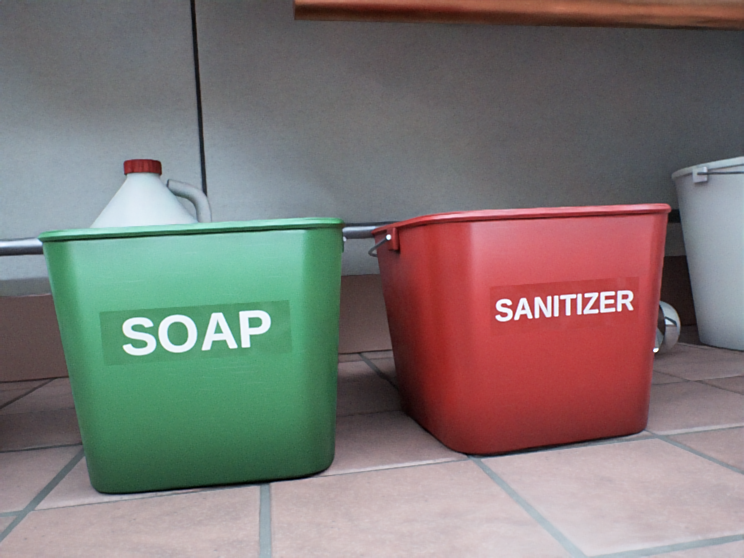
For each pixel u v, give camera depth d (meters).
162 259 0.393
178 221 0.697
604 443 0.458
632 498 0.356
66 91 0.899
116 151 0.913
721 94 1.097
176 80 0.926
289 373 0.411
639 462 0.414
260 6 0.946
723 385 0.627
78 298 0.390
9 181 0.887
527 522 0.332
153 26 0.919
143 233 0.388
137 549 0.326
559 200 1.044
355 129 0.977
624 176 1.066
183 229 0.389
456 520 0.339
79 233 0.383
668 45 1.075
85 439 0.409
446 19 0.662
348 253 0.980
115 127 0.912
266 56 0.949
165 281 0.394
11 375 0.886
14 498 0.419
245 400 0.410
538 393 0.450
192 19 0.930
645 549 0.295
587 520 0.330
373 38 0.979
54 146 0.897
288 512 0.363
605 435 0.468
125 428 0.403
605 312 0.455
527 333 0.442
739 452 0.422
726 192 0.790
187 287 0.396
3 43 0.882
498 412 0.444
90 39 0.903
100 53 0.906
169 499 0.394
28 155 0.891
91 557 0.319
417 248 0.463
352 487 0.397
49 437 0.569
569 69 1.042
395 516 0.349
